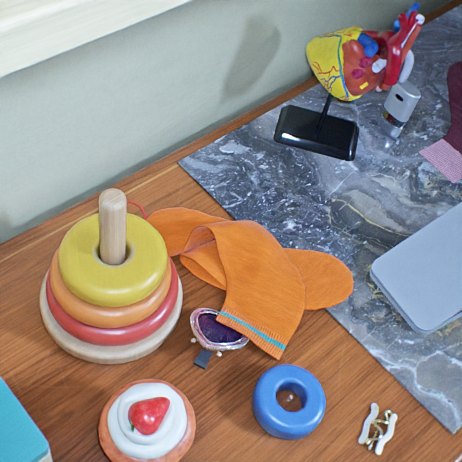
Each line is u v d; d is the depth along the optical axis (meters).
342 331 0.649
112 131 0.677
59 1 0.226
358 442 0.586
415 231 0.733
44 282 0.613
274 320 0.640
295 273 0.671
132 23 0.255
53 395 0.571
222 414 0.582
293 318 0.644
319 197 0.742
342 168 0.773
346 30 0.687
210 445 0.565
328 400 0.605
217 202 0.719
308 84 0.855
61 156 0.649
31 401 0.565
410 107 0.769
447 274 0.662
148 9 0.255
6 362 0.582
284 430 0.561
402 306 0.660
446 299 0.653
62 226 0.673
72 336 0.586
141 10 0.253
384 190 0.763
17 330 0.601
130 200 0.705
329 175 0.764
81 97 0.609
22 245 0.653
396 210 0.747
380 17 0.923
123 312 0.554
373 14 0.902
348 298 0.669
